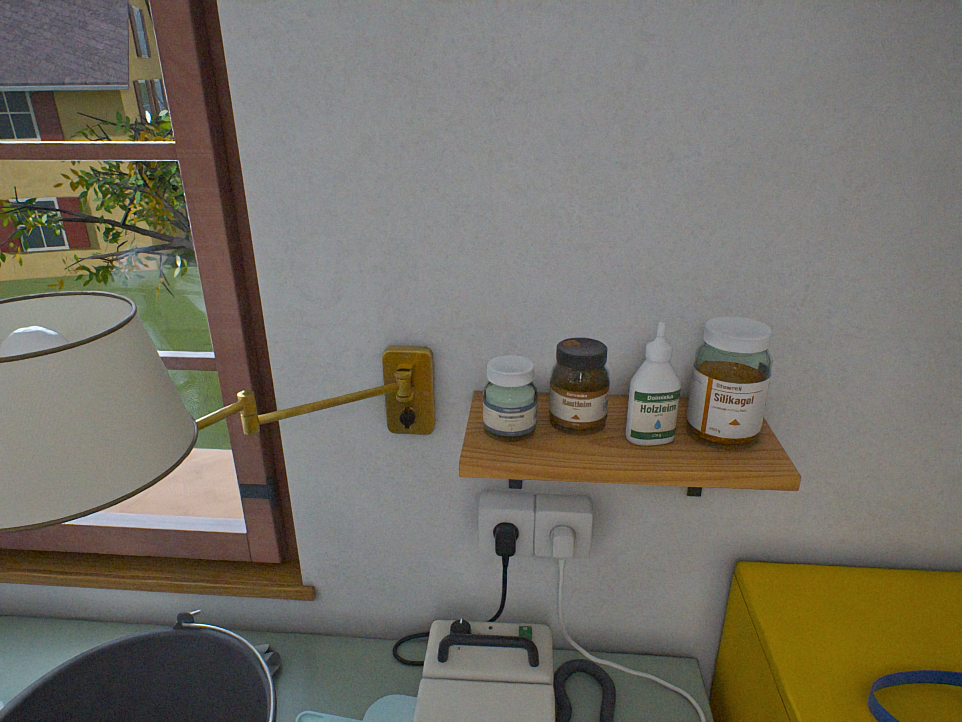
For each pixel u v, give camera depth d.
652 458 0.768
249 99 0.803
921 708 0.762
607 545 1.024
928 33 0.716
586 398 0.794
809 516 0.972
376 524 1.045
